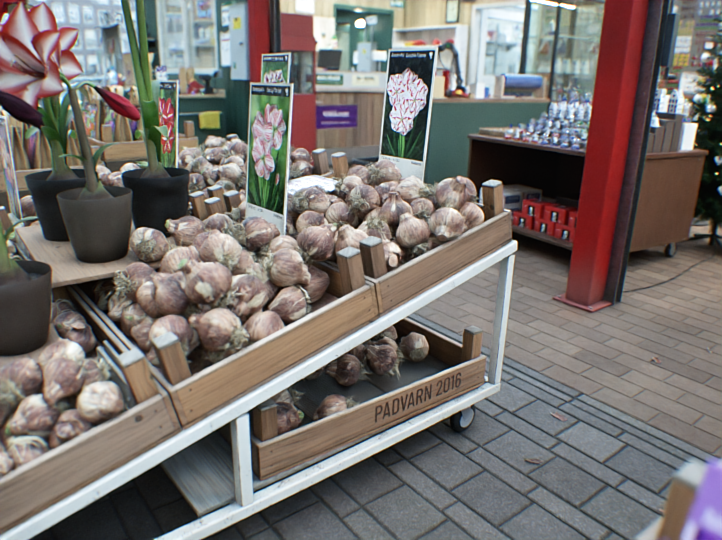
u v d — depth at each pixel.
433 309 2.691
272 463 1.279
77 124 1.309
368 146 6.924
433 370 1.783
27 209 1.796
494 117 4.627
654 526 0.590
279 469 1.301
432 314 2.632
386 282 1.319
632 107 2.497
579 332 2.466
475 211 1.486
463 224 1.436
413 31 9.250
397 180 1.694
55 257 1.427
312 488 1.496
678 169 3.256
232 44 5.071
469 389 1.668
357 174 1.707
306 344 1.213
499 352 1.693
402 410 1.506
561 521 1.399
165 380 1.066
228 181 1.995
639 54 2.421
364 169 1.716
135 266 1.314
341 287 1.392
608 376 2.097
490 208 1.542
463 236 1.455
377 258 1.301
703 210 3.545
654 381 2.065
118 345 1.209
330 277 1.414
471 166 3.898
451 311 2.666
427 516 1.405
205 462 1.331
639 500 1.464
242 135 5.440
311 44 5.080
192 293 1.121
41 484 0.922
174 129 1.991
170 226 1.460
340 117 6.565
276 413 1.262
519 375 2.097
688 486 0.531
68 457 0.941
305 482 1.309
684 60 6.071
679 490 0.539
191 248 1.269
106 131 2.794
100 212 1.333
